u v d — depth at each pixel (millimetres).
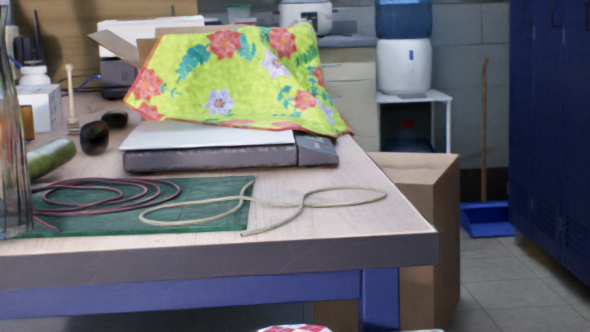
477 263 3727
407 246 823
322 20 4037
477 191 4623
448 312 3072
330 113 1404
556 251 3399
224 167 1119
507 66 4524
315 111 1299
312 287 846
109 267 805
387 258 823
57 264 801
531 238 3677
